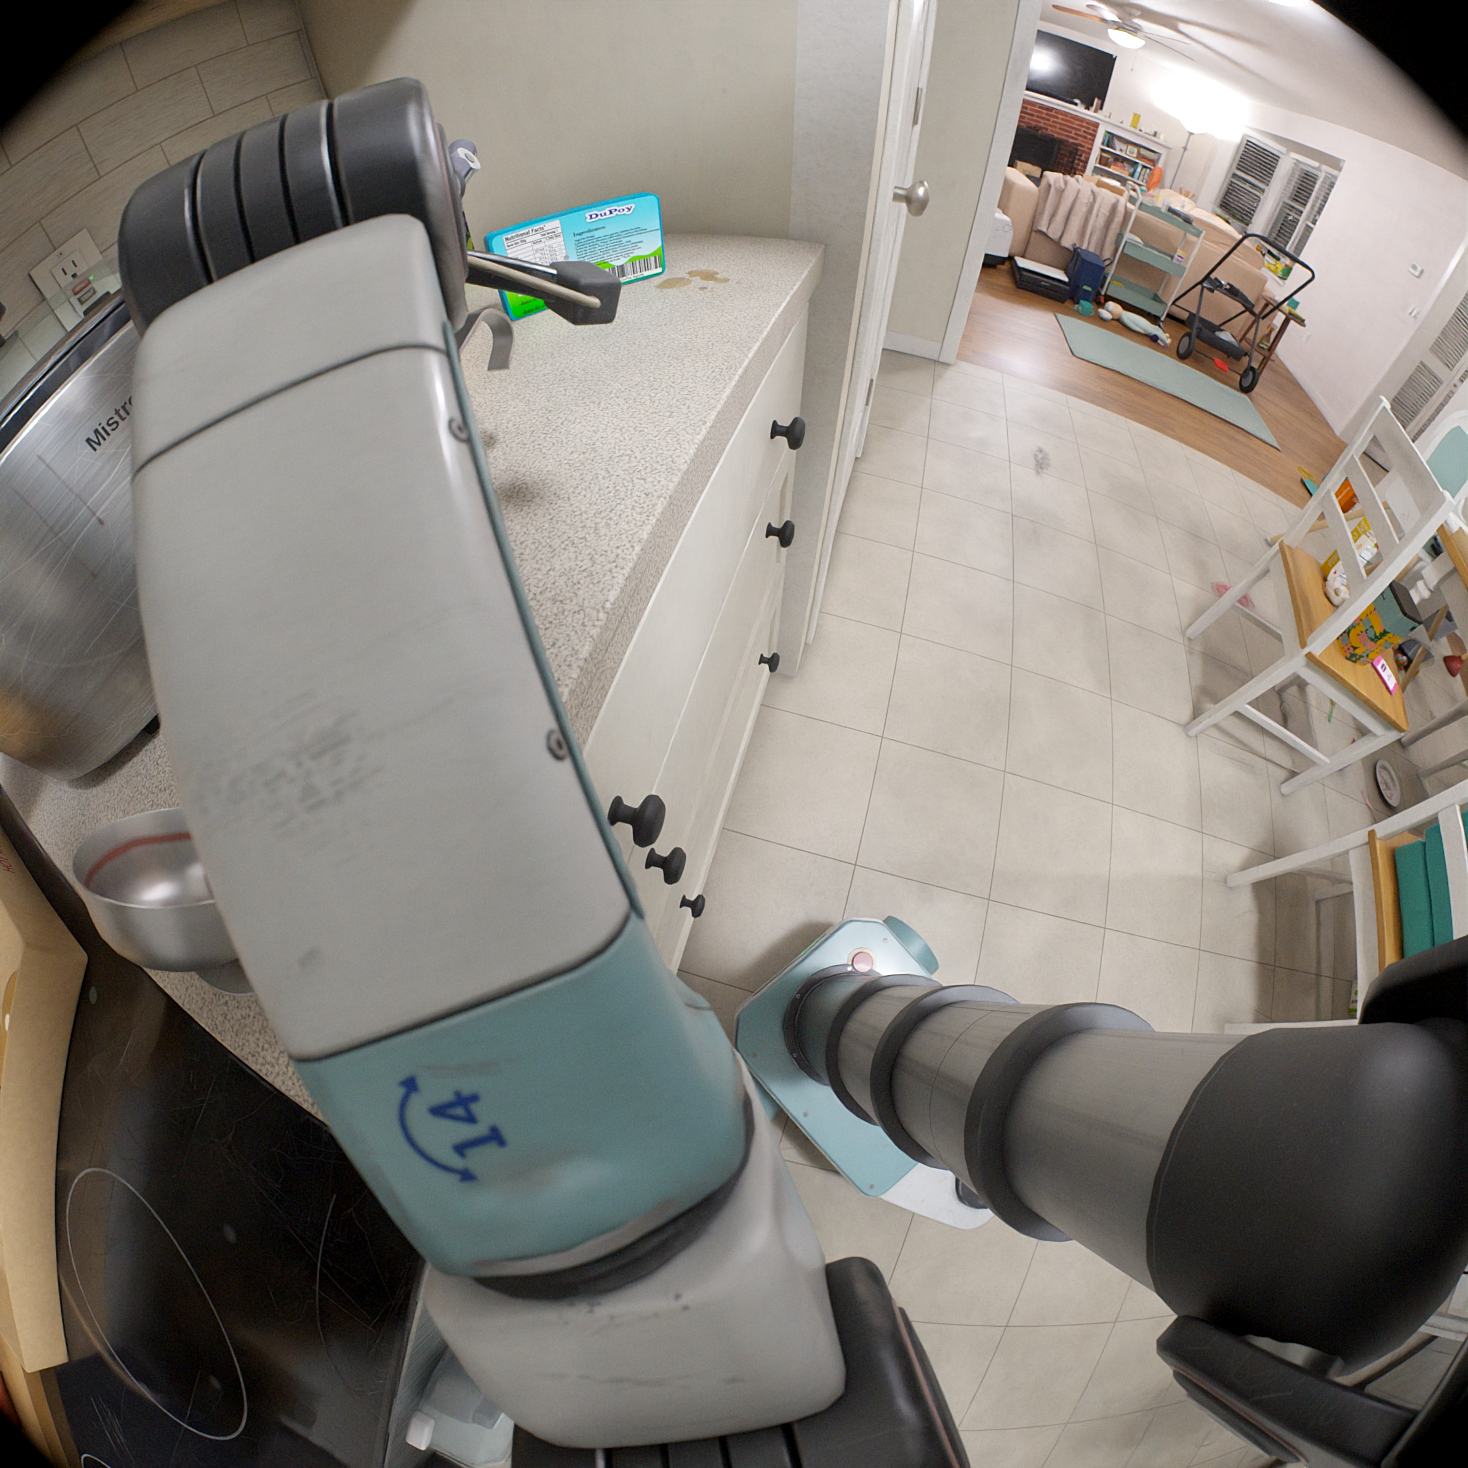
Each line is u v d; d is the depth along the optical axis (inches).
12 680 4.59
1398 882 22.28
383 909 2.26
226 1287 4.33
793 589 38.65
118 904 3.79
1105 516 59.03
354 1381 4.00
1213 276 77.30
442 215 2.60
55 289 5.18
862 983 21.97
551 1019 2.46
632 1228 2.38
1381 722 29.39
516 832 2.43
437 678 2.33
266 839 2.10
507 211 16.82
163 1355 3.21
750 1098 3.83
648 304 13.63
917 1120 11.13
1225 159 91.33
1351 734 46.59
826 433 25.83
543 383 11.82
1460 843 15.99
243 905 2.06
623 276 14.13
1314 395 87.64
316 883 2.17
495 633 2.49
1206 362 85.93
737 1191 3.00
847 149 12.50
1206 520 60.25
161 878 5.78
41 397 3.13
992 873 42.44
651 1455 2.16
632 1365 2.12
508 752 2.45
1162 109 90.60
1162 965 38.50
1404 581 35.93
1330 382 79.64
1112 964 38.93
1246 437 72.28
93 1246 3.88
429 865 2.32
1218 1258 2.68
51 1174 4.19
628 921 2.77
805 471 28.63
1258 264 69.01
